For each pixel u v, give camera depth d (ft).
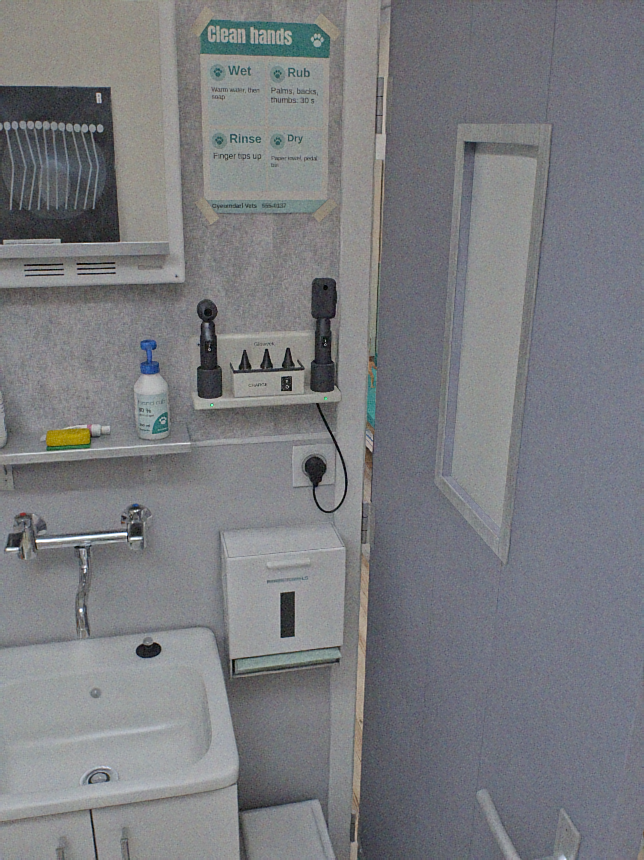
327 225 4.663
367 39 4.326
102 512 4.931
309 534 5.129
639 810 2.667
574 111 2.615
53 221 4.075
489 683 3.600
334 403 5.051
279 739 5.830
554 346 2.852
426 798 4.574
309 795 6.077
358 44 4.325
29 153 3.973
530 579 3.148
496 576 3.459
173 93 4.062
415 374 4.308
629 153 2.344
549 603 3.007
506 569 3.356
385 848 5.518
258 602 4.964
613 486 2.545
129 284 4.524
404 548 4.687
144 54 3.968
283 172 4.502
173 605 5.260
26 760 4.736
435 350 3.997
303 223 4.628
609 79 2.412
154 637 5.181
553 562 2.958
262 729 5.764
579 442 2.729
